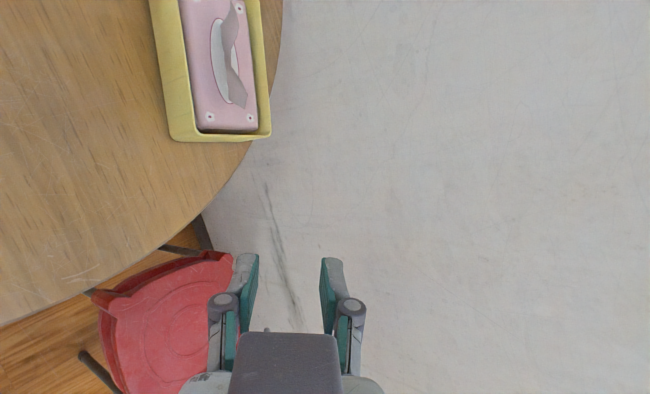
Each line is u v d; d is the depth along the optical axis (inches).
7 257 17.21
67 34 18.47
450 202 26.03
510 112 21.69
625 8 17.67
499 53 21.07
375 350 37.53
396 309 33.40
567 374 25.42
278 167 37.17
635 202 19.77
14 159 17.26
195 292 35.81
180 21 18.88
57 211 18.26
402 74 25.01
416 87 24.69
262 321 51.87
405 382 36.26
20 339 43.00
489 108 22.31
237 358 4.54
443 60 23.04
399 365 35.93
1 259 17.10
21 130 17.40
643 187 19.37
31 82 17.62
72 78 18.57
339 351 6.60
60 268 18.41
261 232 43.75
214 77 20.49
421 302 31.15
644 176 19.20
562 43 19.30
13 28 17.27
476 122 23.03
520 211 23.28
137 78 20.43
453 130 24.09
